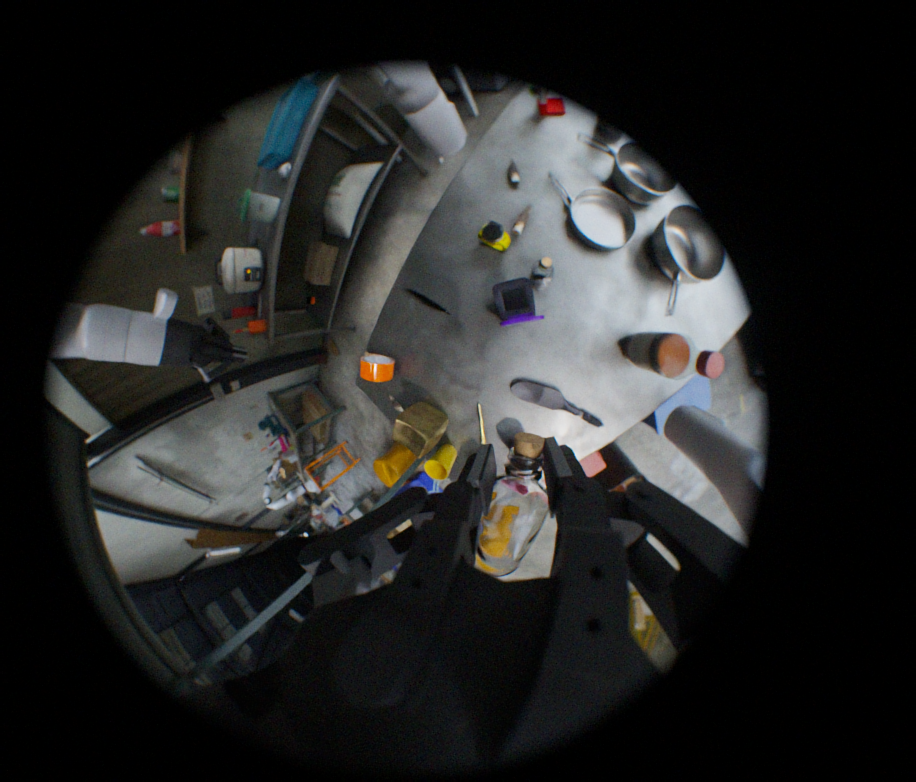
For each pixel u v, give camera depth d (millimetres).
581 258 125
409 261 311
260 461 2354
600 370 195
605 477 435
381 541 52
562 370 247
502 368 325
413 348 431
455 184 148
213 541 1739
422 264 301
